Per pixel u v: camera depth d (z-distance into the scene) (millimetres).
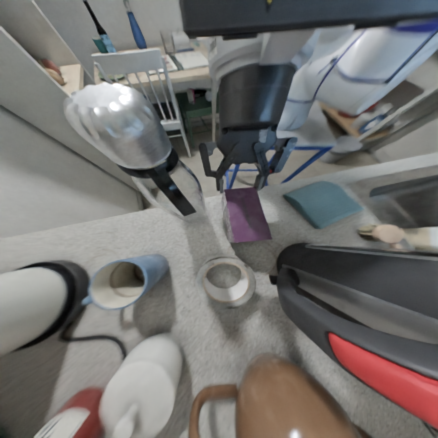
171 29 888
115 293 178
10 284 169
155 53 643
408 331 80
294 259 210
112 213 811
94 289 160
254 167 1421
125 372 147
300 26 50
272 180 1356
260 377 154
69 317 202
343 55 319
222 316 218
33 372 195
